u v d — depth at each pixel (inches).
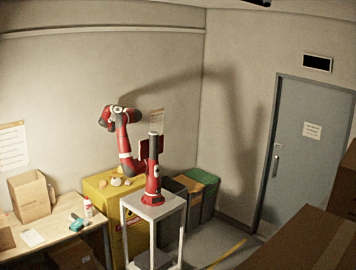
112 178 108.02
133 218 112.46
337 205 41.20
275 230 138.10
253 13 119.63
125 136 90.14
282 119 125.04
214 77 142.48
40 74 88.64
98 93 107.69
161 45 123.17
